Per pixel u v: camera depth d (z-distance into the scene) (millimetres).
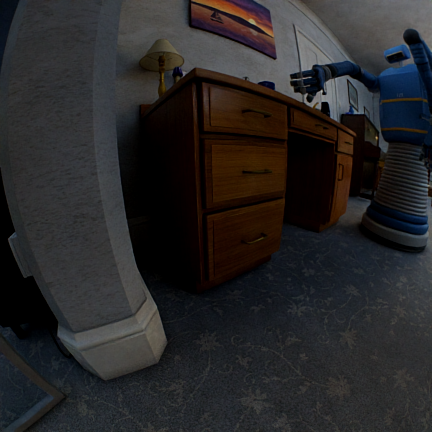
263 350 439
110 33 190
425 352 230
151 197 946
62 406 229
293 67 1285
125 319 344
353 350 364
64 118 198
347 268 748
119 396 302
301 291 655
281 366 381
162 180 743
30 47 117
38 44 122
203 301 651
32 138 179
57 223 237
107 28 179
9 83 124
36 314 397
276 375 358
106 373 333
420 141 595
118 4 169
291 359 395
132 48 670
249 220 635
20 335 372
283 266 831
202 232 569
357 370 301
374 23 814
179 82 442
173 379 367
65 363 353
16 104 145
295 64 1288
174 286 736
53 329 458
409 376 201
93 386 311
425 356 219
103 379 336
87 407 251
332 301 573
